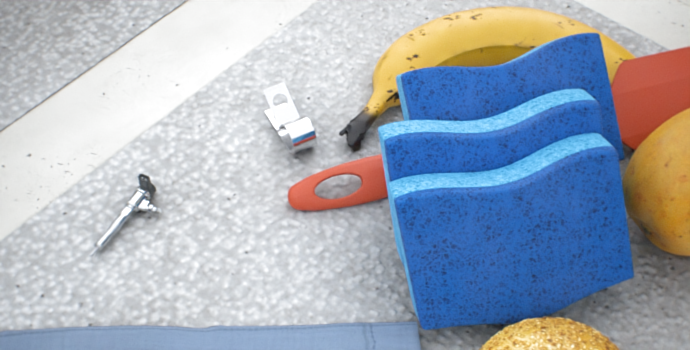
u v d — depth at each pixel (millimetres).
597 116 527
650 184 524
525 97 563
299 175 603
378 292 554
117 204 593
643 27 669
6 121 633
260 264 567
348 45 664
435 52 621
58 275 566
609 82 568
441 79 559
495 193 504
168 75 654
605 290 552
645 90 598
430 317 521
